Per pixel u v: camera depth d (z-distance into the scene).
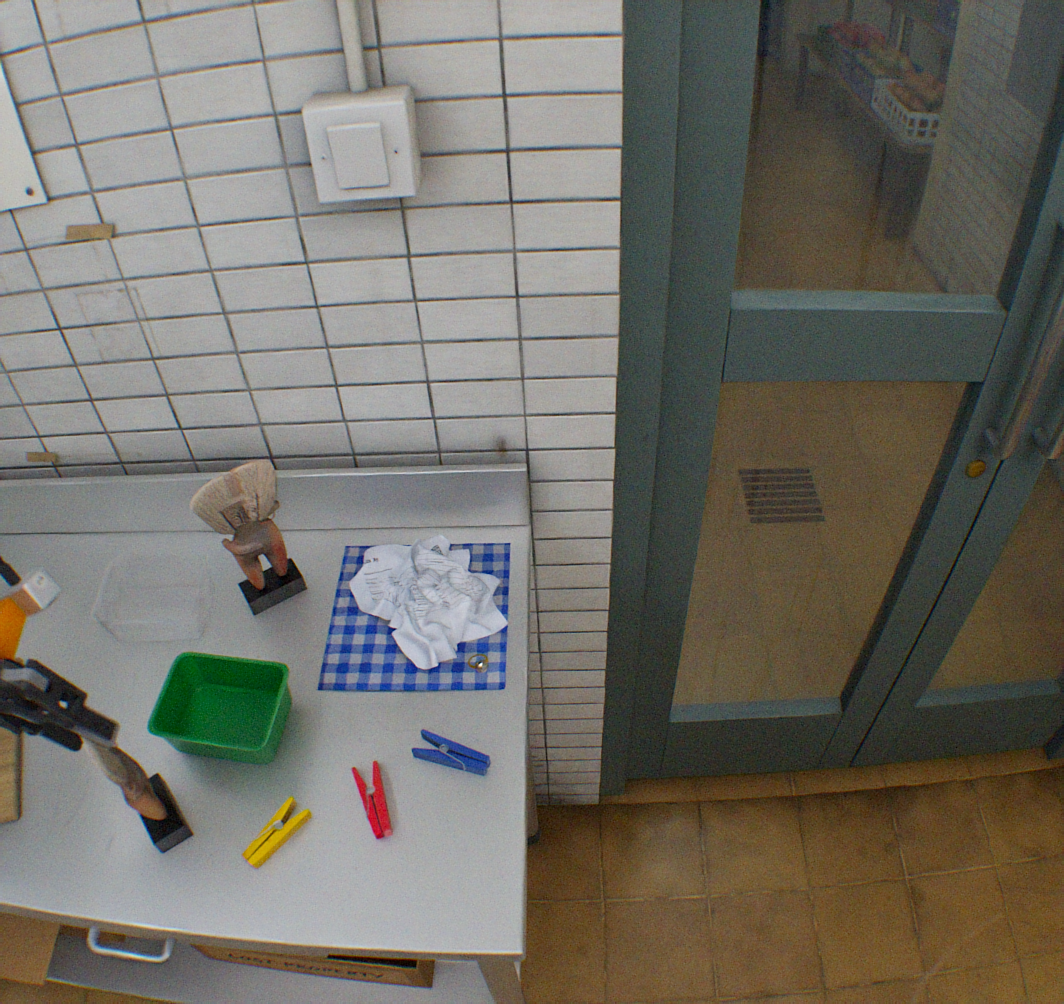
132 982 1.164
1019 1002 1.240
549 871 1.518
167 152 0.685
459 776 0.761
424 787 0.754
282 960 1.126
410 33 0.617
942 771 1.600
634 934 1.421
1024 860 1.437
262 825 0.729
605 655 1.230
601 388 0.878
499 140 0.685
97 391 0.881
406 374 0.867
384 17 0.607
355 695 0.828
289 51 0.625
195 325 0.821
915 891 1.426
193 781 0.761
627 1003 1.331
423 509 0.965
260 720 0.809
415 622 0.847
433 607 0.849
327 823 0.730
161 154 0.686
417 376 0.869
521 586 0.920
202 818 0.733
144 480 0.938
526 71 0.641
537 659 1.239
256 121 0.668
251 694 0.831
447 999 1.159
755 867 1.496
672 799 1.611
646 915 1.446
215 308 0.807
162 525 0.992
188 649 0.874
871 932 1.381
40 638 0.888
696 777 1.642
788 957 1.365
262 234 0.748
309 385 0.878
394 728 0.800
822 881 1.463
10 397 0.885
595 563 1.080
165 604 0.920
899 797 1.570
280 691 0.776
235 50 0.622
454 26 0.614
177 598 0.926
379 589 0.920
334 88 0.650
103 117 0.656
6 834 0.713
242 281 0.785
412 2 0.599
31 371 0.859
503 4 0.601
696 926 1.424
